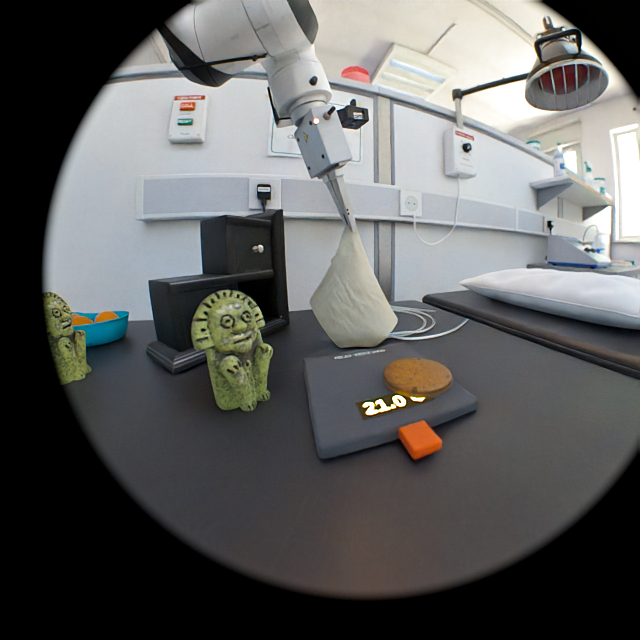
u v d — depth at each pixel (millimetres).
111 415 141
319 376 231
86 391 157
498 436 152
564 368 239
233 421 172
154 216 459
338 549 79
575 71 292
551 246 957
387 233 751
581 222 1323
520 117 2112
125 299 482
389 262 765
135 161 452
